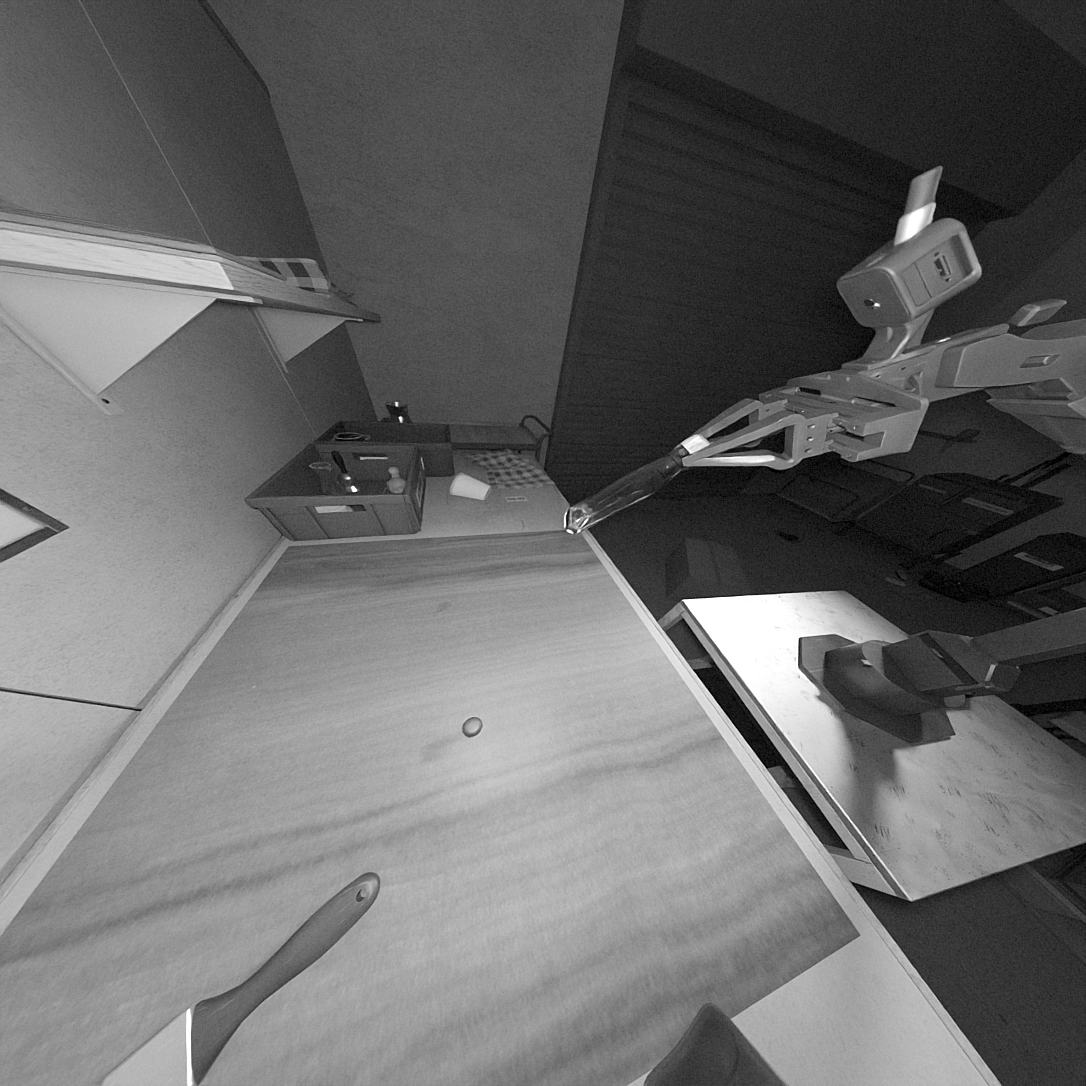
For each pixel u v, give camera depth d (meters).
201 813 0.294
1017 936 0.744
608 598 0.611
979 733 0.437
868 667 0.444
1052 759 0.415
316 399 0.980
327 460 0.861
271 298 0.310
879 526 2.322
